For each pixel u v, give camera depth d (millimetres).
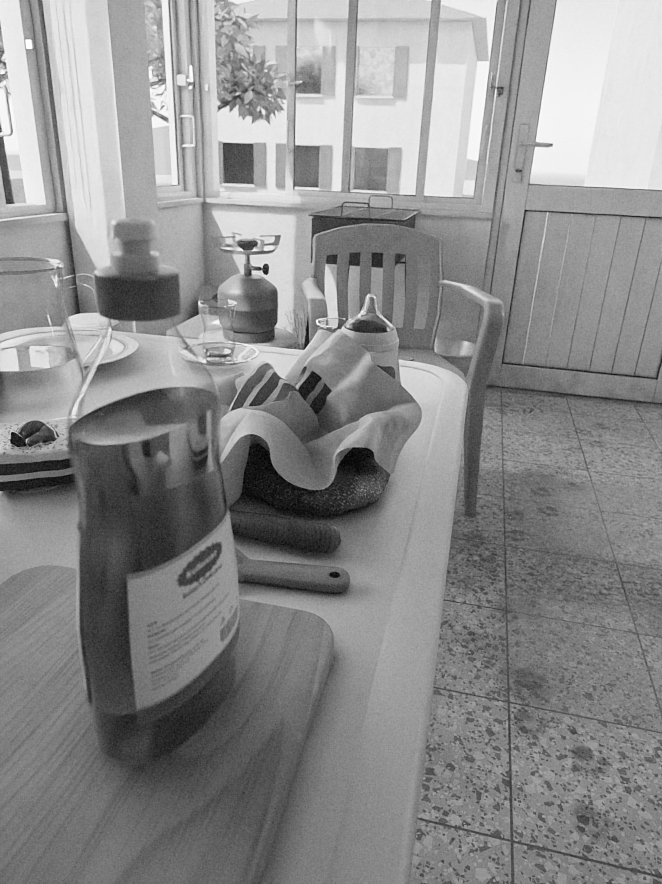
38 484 559
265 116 15394
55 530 507
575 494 2147
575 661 1420
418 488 596
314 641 377
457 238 2870
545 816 1079
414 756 327
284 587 451
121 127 1952
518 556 1794
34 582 418
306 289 1828
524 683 1354
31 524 514
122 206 2025
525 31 2603
